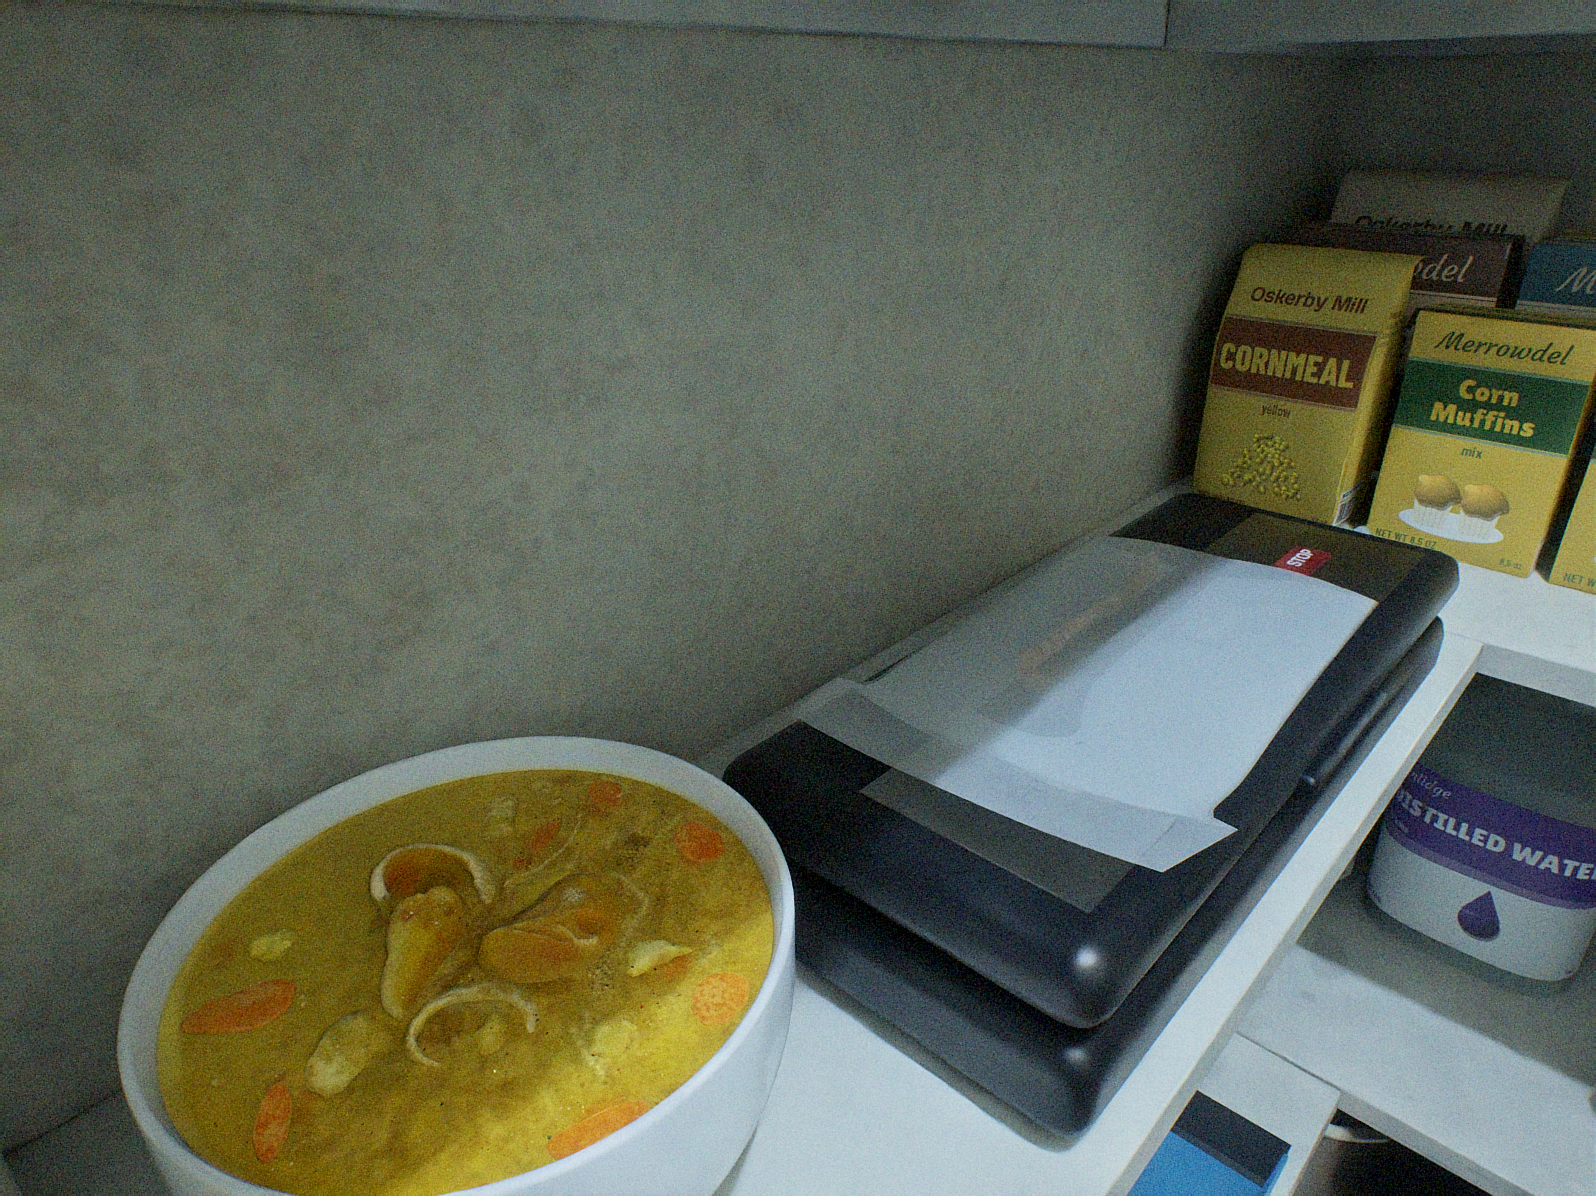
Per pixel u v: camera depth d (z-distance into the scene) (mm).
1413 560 480
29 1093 298
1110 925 275
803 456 467
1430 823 790
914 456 531
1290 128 764
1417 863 807
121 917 303
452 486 341
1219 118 674
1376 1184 826
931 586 581
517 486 360
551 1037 241
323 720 332
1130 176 611
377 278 303
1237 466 721
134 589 280
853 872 309
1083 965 265
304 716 326
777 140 401
